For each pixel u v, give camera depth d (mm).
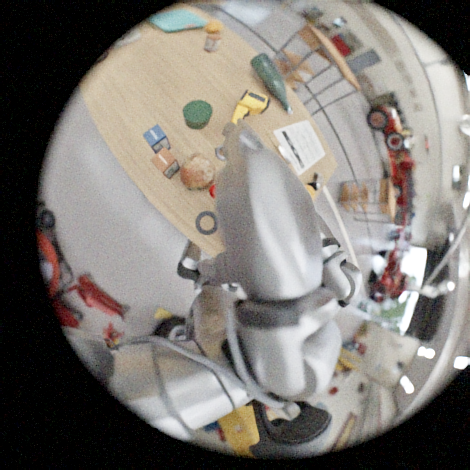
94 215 423
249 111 330
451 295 2568
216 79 265
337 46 2504
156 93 171
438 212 5516
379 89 3605
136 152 191
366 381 3421
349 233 2722
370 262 4549
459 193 3197
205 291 306
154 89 161
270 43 1060
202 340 53
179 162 270
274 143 428
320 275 67
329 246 160
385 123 3314
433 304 4373
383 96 3618
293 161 484
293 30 1264
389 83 2900
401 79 2209
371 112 3376
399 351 4073
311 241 65
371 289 6284
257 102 313
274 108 414
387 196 1506
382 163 5287
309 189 457
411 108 3090
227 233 53
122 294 567
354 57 2778
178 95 215
